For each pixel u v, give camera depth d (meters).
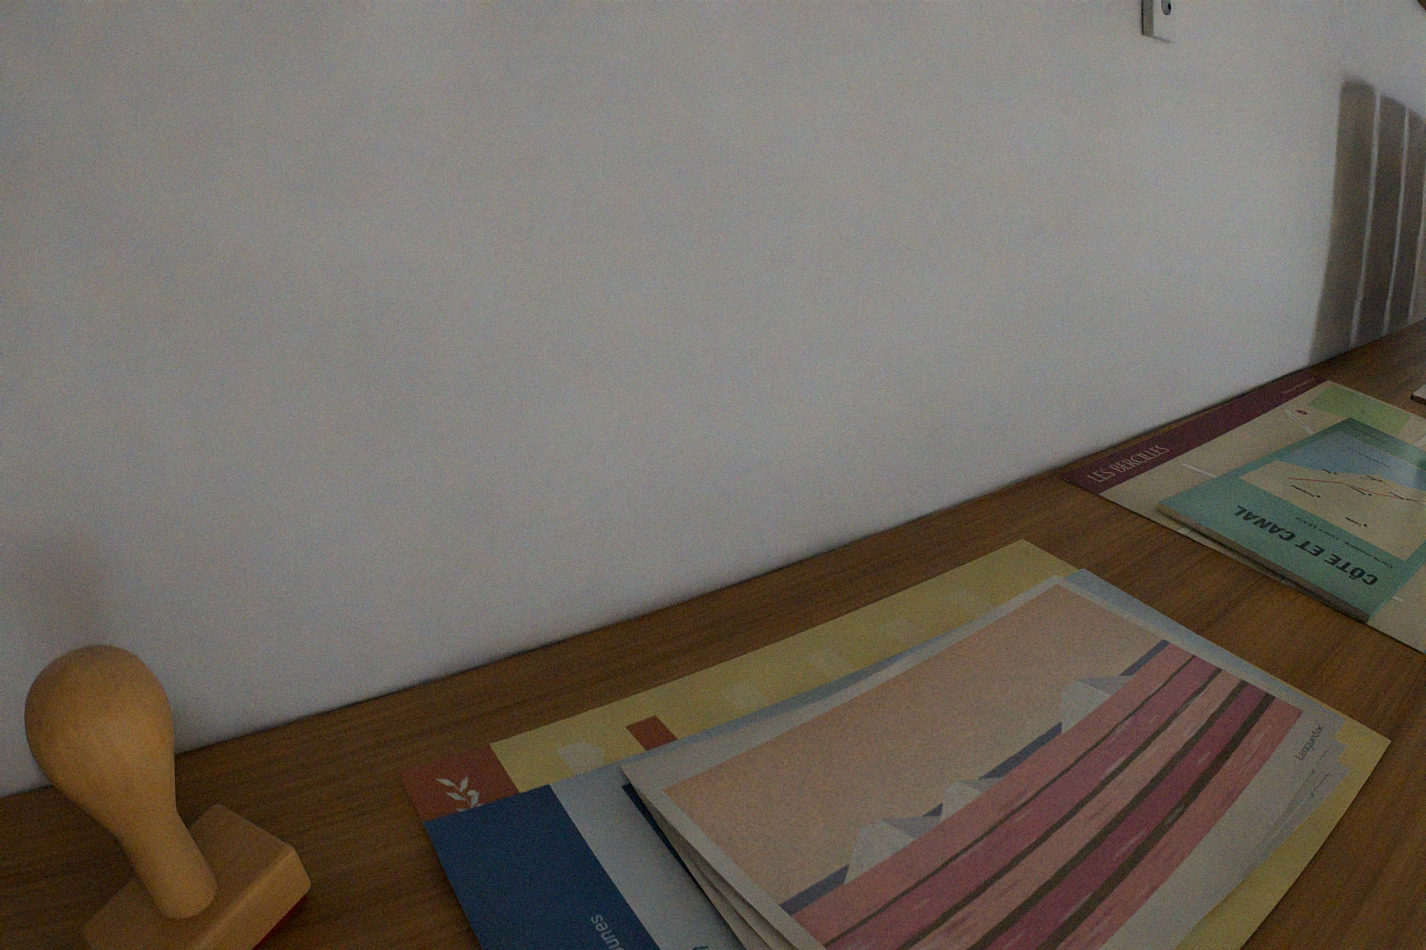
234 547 0.188
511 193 0.198
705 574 0.271
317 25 0.158
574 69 0.195
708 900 0.161
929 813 0.176
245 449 0.182
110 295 0.152
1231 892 0.151
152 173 0.149
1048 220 0.305
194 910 0.128
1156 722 0.198
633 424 0.239
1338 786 0.173
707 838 0.171
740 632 0.251
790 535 0.285
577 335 0.221
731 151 0.226
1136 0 0.295
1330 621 0.241
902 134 0.255
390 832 0.175
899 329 0.281
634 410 0.238
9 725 0.161
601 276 0.219
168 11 0.137
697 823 0.175
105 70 0.134
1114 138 0.313
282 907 0.144
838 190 0.249
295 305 0.179
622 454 0.240
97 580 0.169
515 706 0.219
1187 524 0.303
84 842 0.155
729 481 0.264
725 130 0.223
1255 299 0.429
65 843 0.153
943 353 0.296
